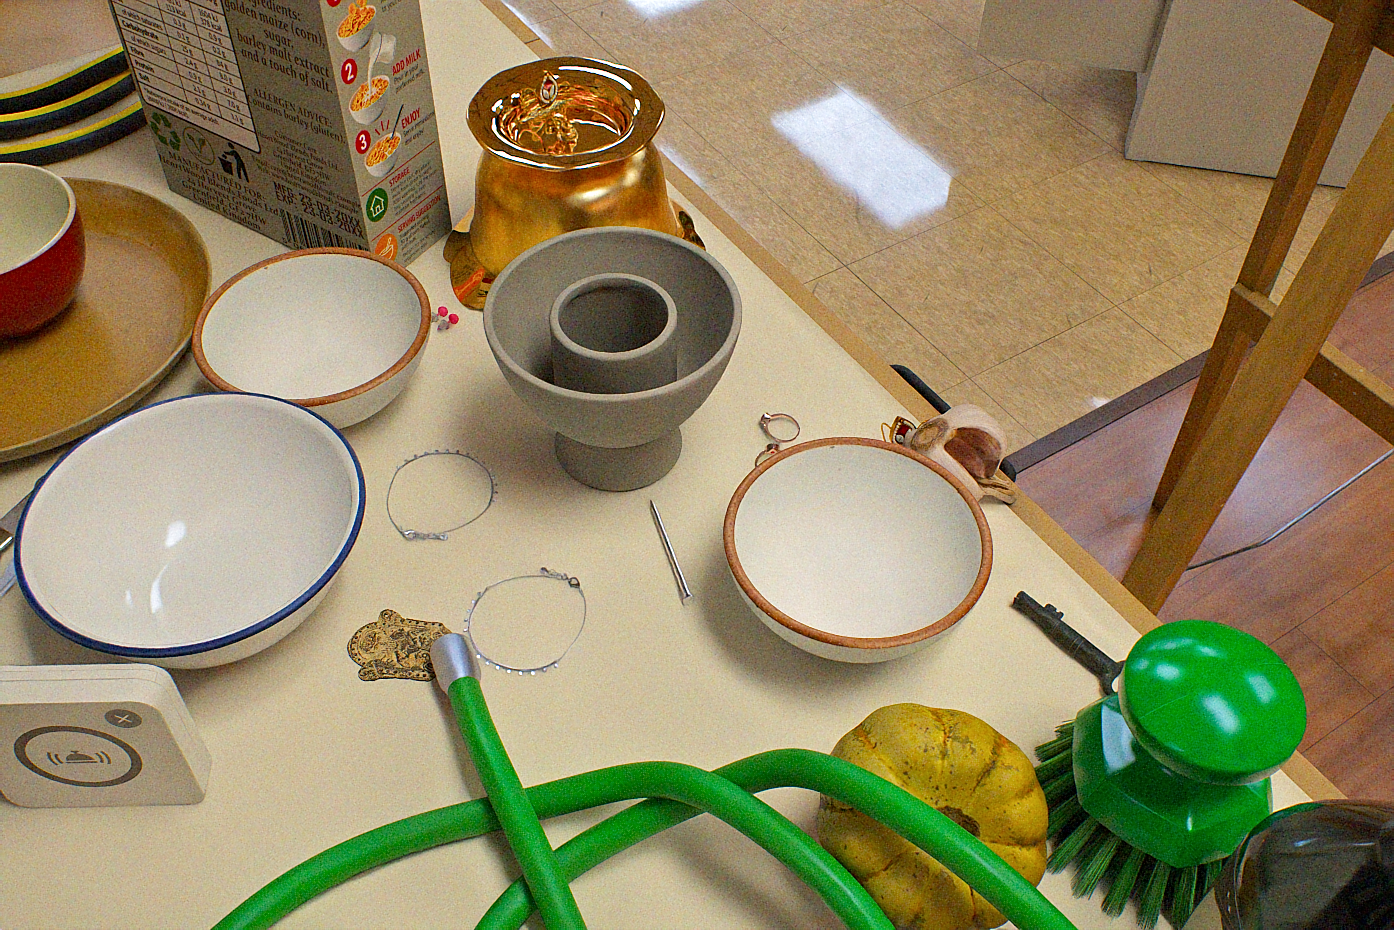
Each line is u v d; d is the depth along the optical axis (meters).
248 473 0.701
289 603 0.596
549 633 0.662
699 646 0.659
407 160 0.799
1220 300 2.143
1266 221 1.336
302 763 0.613
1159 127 2.332
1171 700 0.514
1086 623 0.672
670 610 0.673
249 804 0.599
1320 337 0.917
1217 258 2.212
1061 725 0.626
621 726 0.628
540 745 0.621
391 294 0.769
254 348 0.761
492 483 0.725
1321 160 1.264
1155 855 0.545
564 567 0.690
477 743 0.585
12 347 0.782
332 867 0.565
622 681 0.645
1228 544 1.812
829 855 0.522
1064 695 0.643
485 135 0.759
